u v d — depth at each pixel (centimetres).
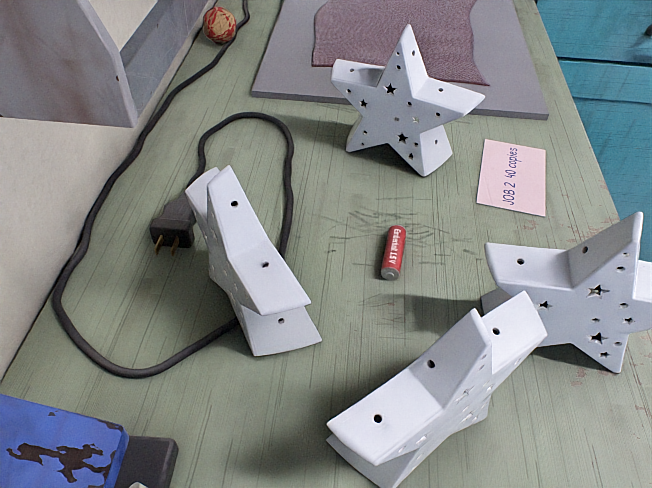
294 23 69.7
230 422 33.6
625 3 87.6
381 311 39.8
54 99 20.0
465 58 64.3
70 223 42.7
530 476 31.9
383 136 49.3
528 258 33.0
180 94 58.9
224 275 35.3
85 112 20.3
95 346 37.0
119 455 28.8
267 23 71.2
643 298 31.3
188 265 42.3
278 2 75.8
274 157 51.9
